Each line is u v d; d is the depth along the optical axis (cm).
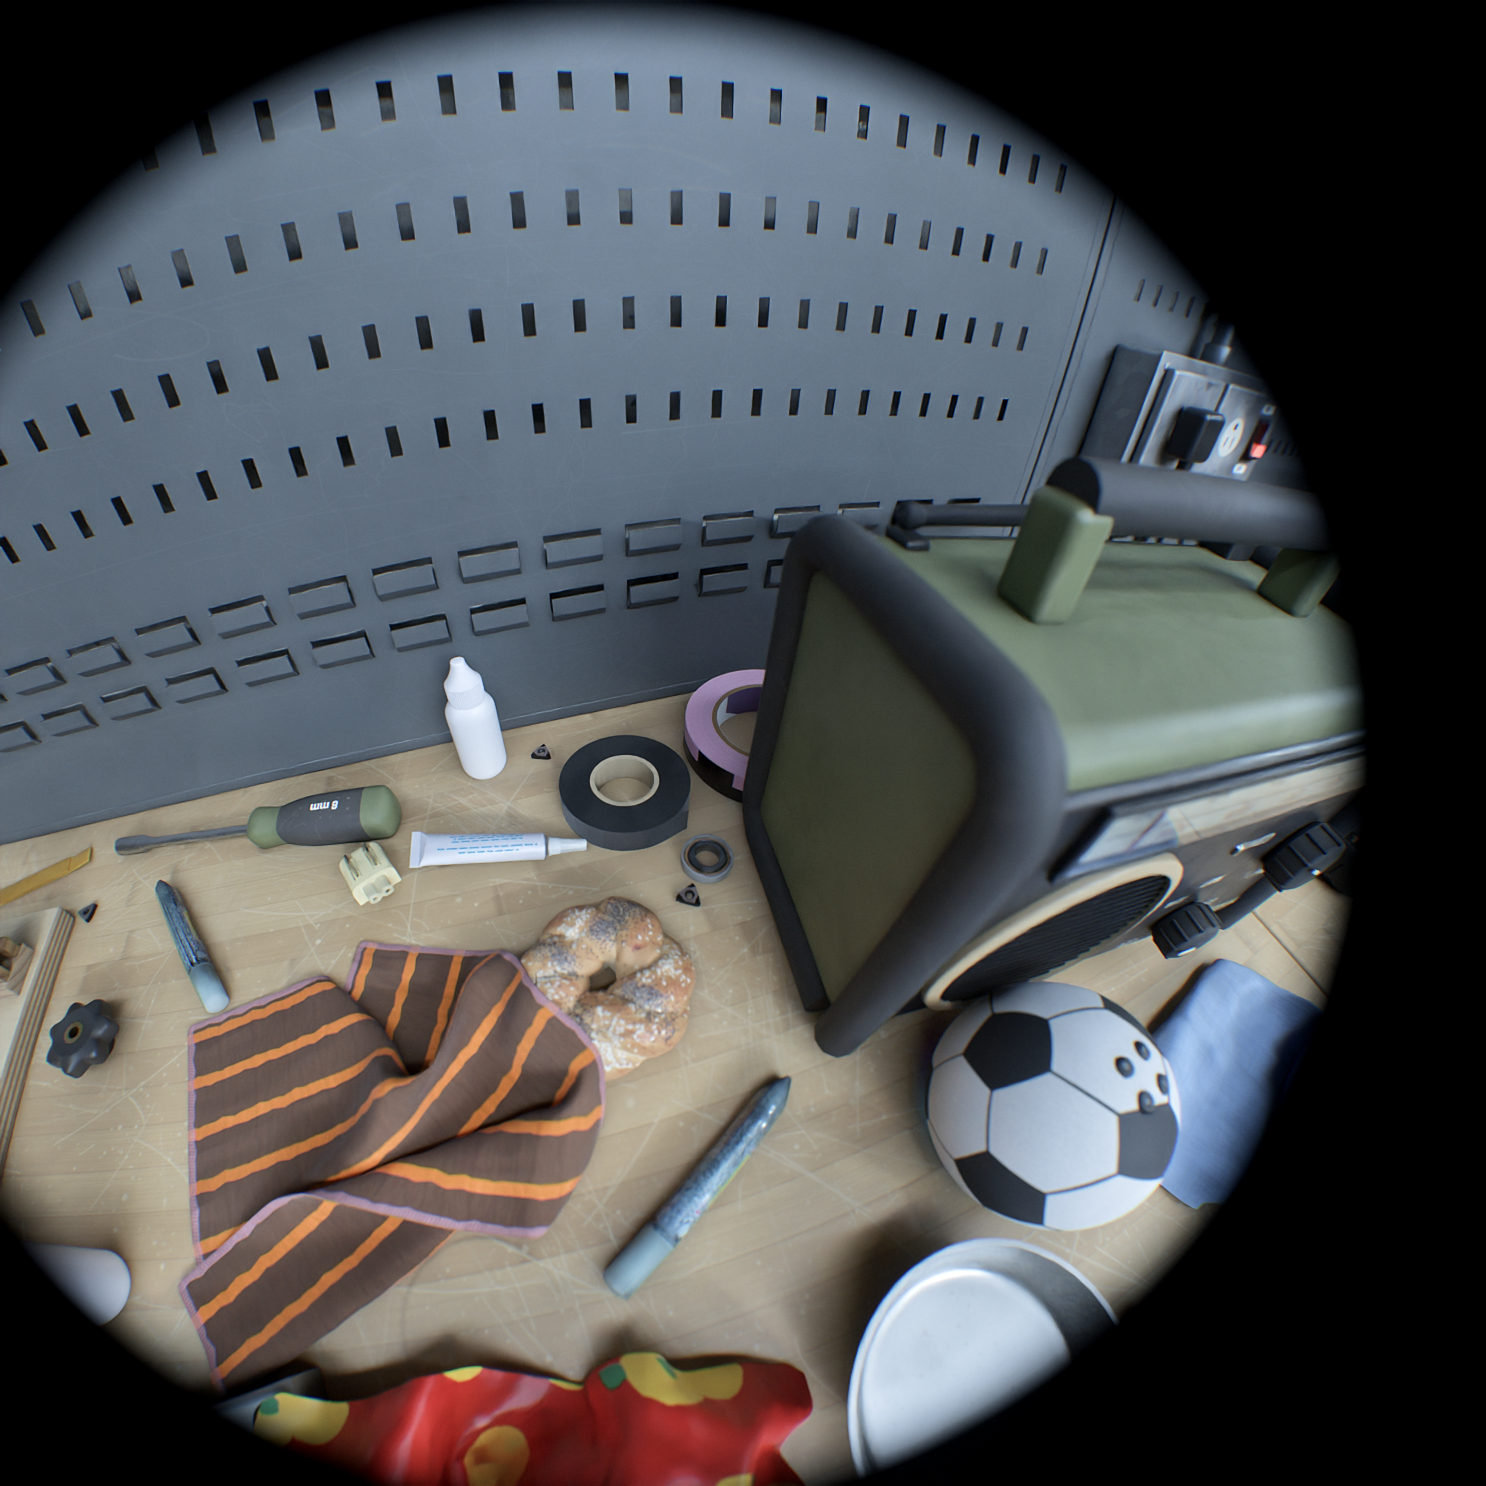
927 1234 17.6
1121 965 24.6
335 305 20.5
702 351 26.0
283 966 27.8
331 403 23.4
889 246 23.4
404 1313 16.6
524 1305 17.0
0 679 26.2
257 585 28.4
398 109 15.7
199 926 29.5
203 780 36.3
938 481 34.9
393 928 29.5
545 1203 18.8
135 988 26.4
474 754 35.4
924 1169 19.4
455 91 15.7
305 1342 15.0
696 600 37.3
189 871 32.5
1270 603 16.8
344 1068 23.6
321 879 32.0
